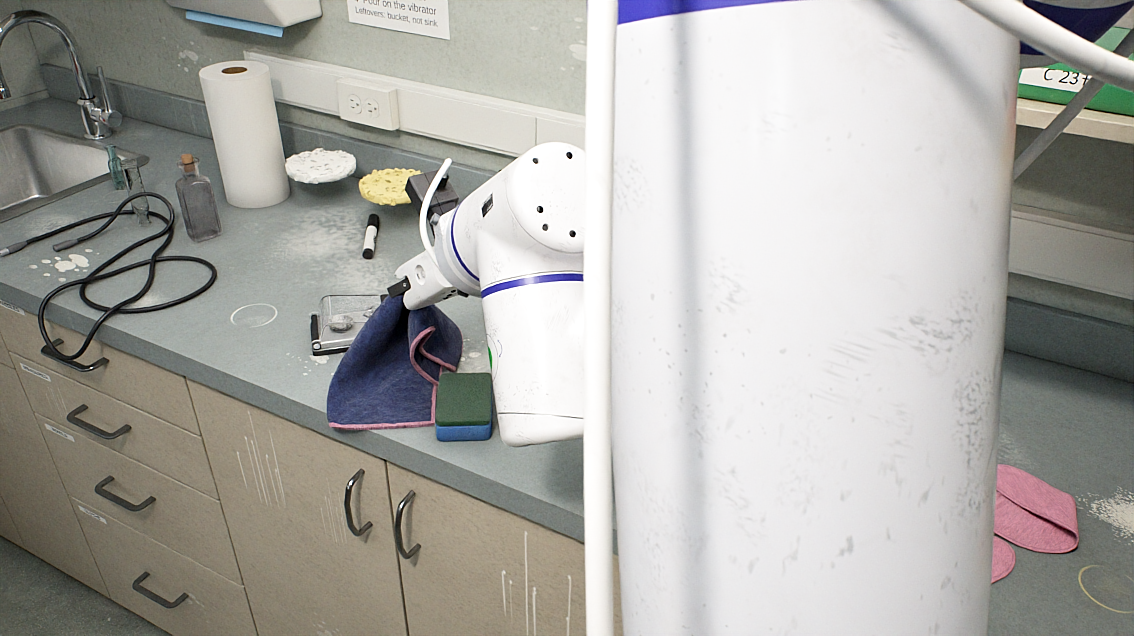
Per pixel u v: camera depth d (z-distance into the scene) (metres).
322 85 1.552
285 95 1.607
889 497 0.240
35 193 1.874
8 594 1.896
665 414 0.257
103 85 1.693
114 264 1.342
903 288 0.227
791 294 0.228
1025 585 0.854
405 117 1.497
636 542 0.285
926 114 0.218
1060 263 1.103
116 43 1.808
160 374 1.225
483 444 1.011
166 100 1.790
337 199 1.558
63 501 1.633
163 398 1.255
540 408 0.711
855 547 0.243
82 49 1.870
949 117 0.221
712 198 0.230
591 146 0.190
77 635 1.812
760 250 0.228
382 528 1.144
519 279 0.726
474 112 1.422
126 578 1.672
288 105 1.658
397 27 1.445
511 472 0.972
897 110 0.216
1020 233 1.108
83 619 1.846
